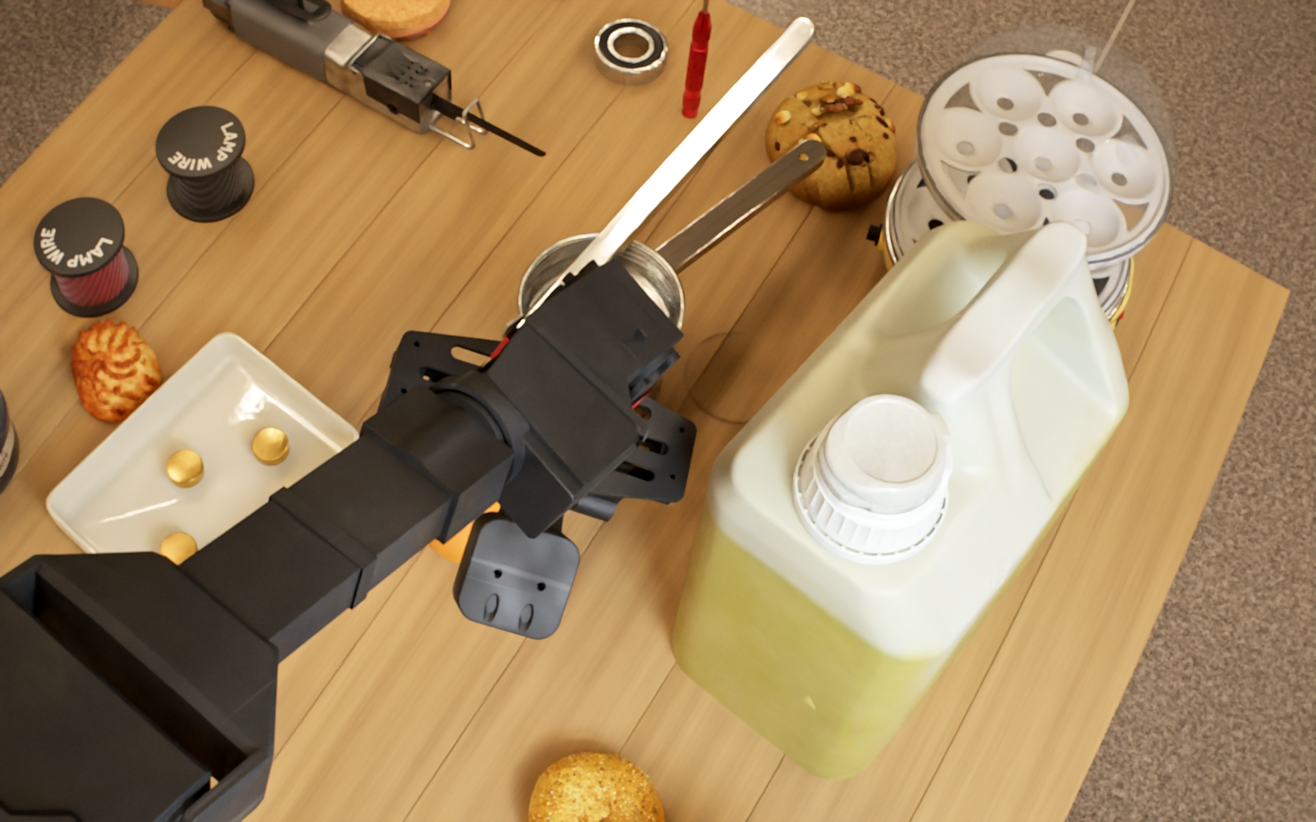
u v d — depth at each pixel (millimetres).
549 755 879
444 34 1124
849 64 1138
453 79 1105
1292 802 1786
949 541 710
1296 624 1900
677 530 951
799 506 702
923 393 701
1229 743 1818
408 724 881
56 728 431
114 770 428
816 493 688
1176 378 1030
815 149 997
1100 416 784
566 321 627
